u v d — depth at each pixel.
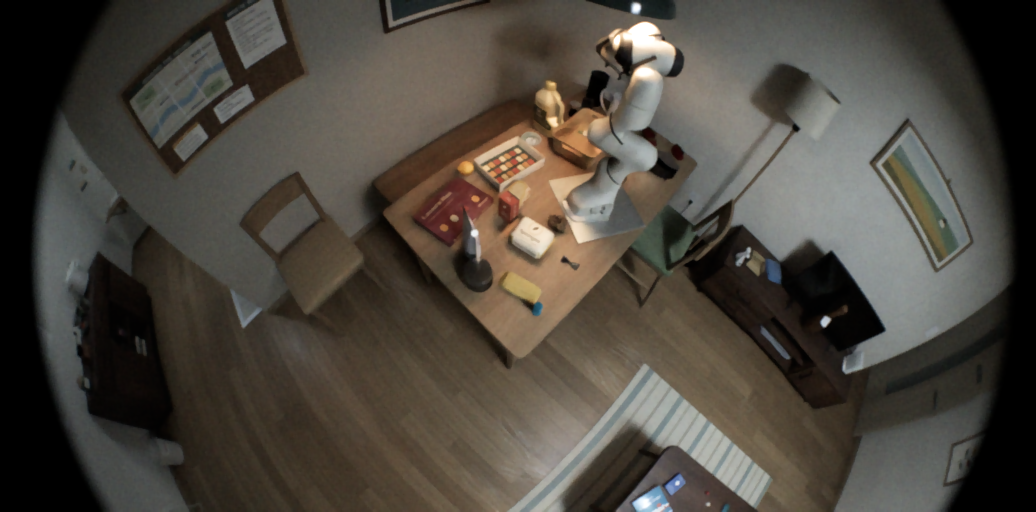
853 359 1.218
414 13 1.081
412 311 1.730
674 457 1.088
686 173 1.458
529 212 1.245
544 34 1.818
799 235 1.409
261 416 1.284
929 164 0.466
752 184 1.511
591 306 1.840
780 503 1.203
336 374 1.502
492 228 1.196
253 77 0.736
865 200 0.926
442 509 1.231
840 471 1.232
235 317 1.535
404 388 1.524
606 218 1.242
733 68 1.169
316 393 1.429
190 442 1.011
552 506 1.285
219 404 1.232
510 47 1.713
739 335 1.813
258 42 0.653
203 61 0.505
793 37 0.803
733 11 0.946
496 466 1.379
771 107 1.140
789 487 1.256
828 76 0.778
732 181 1.613
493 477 1.349
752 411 1.559
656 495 0.990
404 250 1.904
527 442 1.454
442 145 1.782
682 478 1.023
